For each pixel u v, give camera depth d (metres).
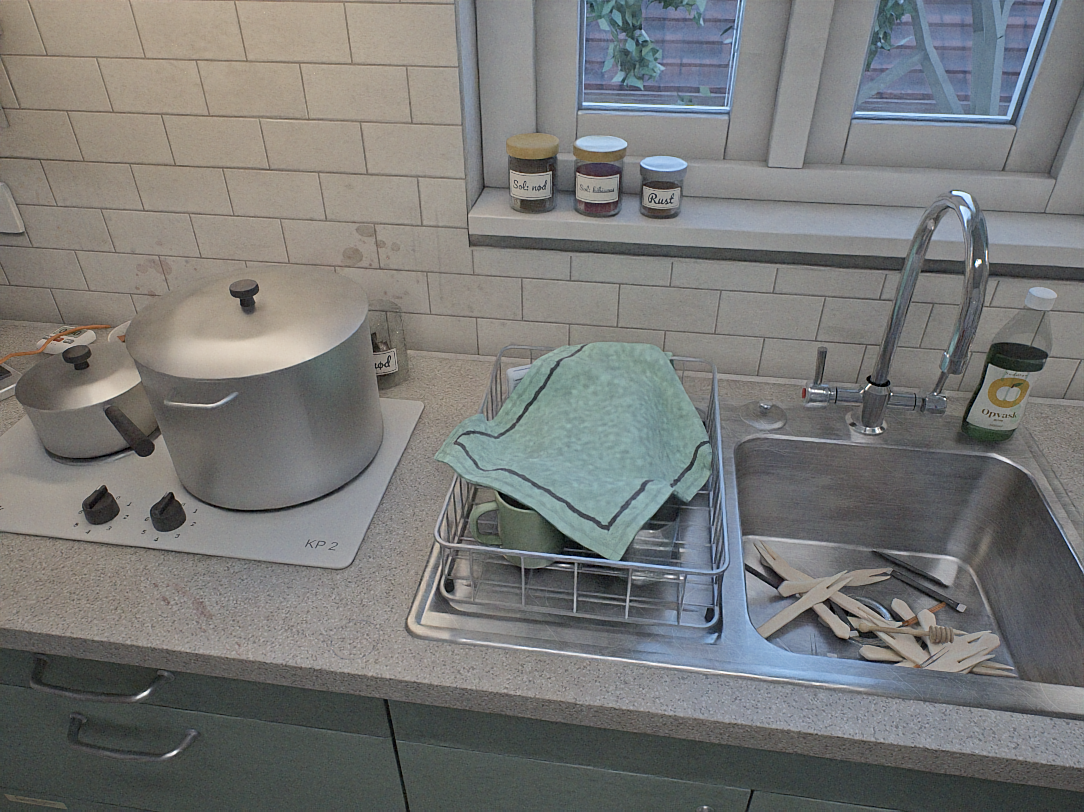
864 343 1.159
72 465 1.045
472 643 0.810
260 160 1.135
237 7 1.016
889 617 1.065
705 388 1.199
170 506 0.943
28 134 1.166
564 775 0.910
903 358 1.164
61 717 1.011
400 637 0.819
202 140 1.130
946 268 1.083
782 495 1.147
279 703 0.912
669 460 1.006
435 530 0.808
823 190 1.130
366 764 0.964
